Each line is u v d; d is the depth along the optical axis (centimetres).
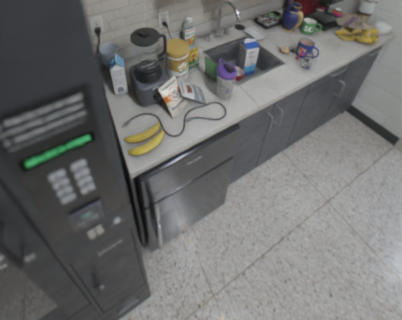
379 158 166.6
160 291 118.0
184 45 121.4
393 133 172.1
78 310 82.7
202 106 111.4
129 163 91.0
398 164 162.5
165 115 108.9
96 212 58.0
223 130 106.2
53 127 41.6
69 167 48.0
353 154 169.9
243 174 151.4
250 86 121.2
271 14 174.1
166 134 100.6
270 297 114.4
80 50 37.6
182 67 120.2
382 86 171.4
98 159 50.9
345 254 125.8
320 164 165.3
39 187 46.7
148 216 106.2
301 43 134.6
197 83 124.9
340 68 144.6
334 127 188.7
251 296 115.0
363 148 173.2
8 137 38.5
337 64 131.5
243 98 114.8
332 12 176.1
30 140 40.7
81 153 47.7
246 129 123.5
